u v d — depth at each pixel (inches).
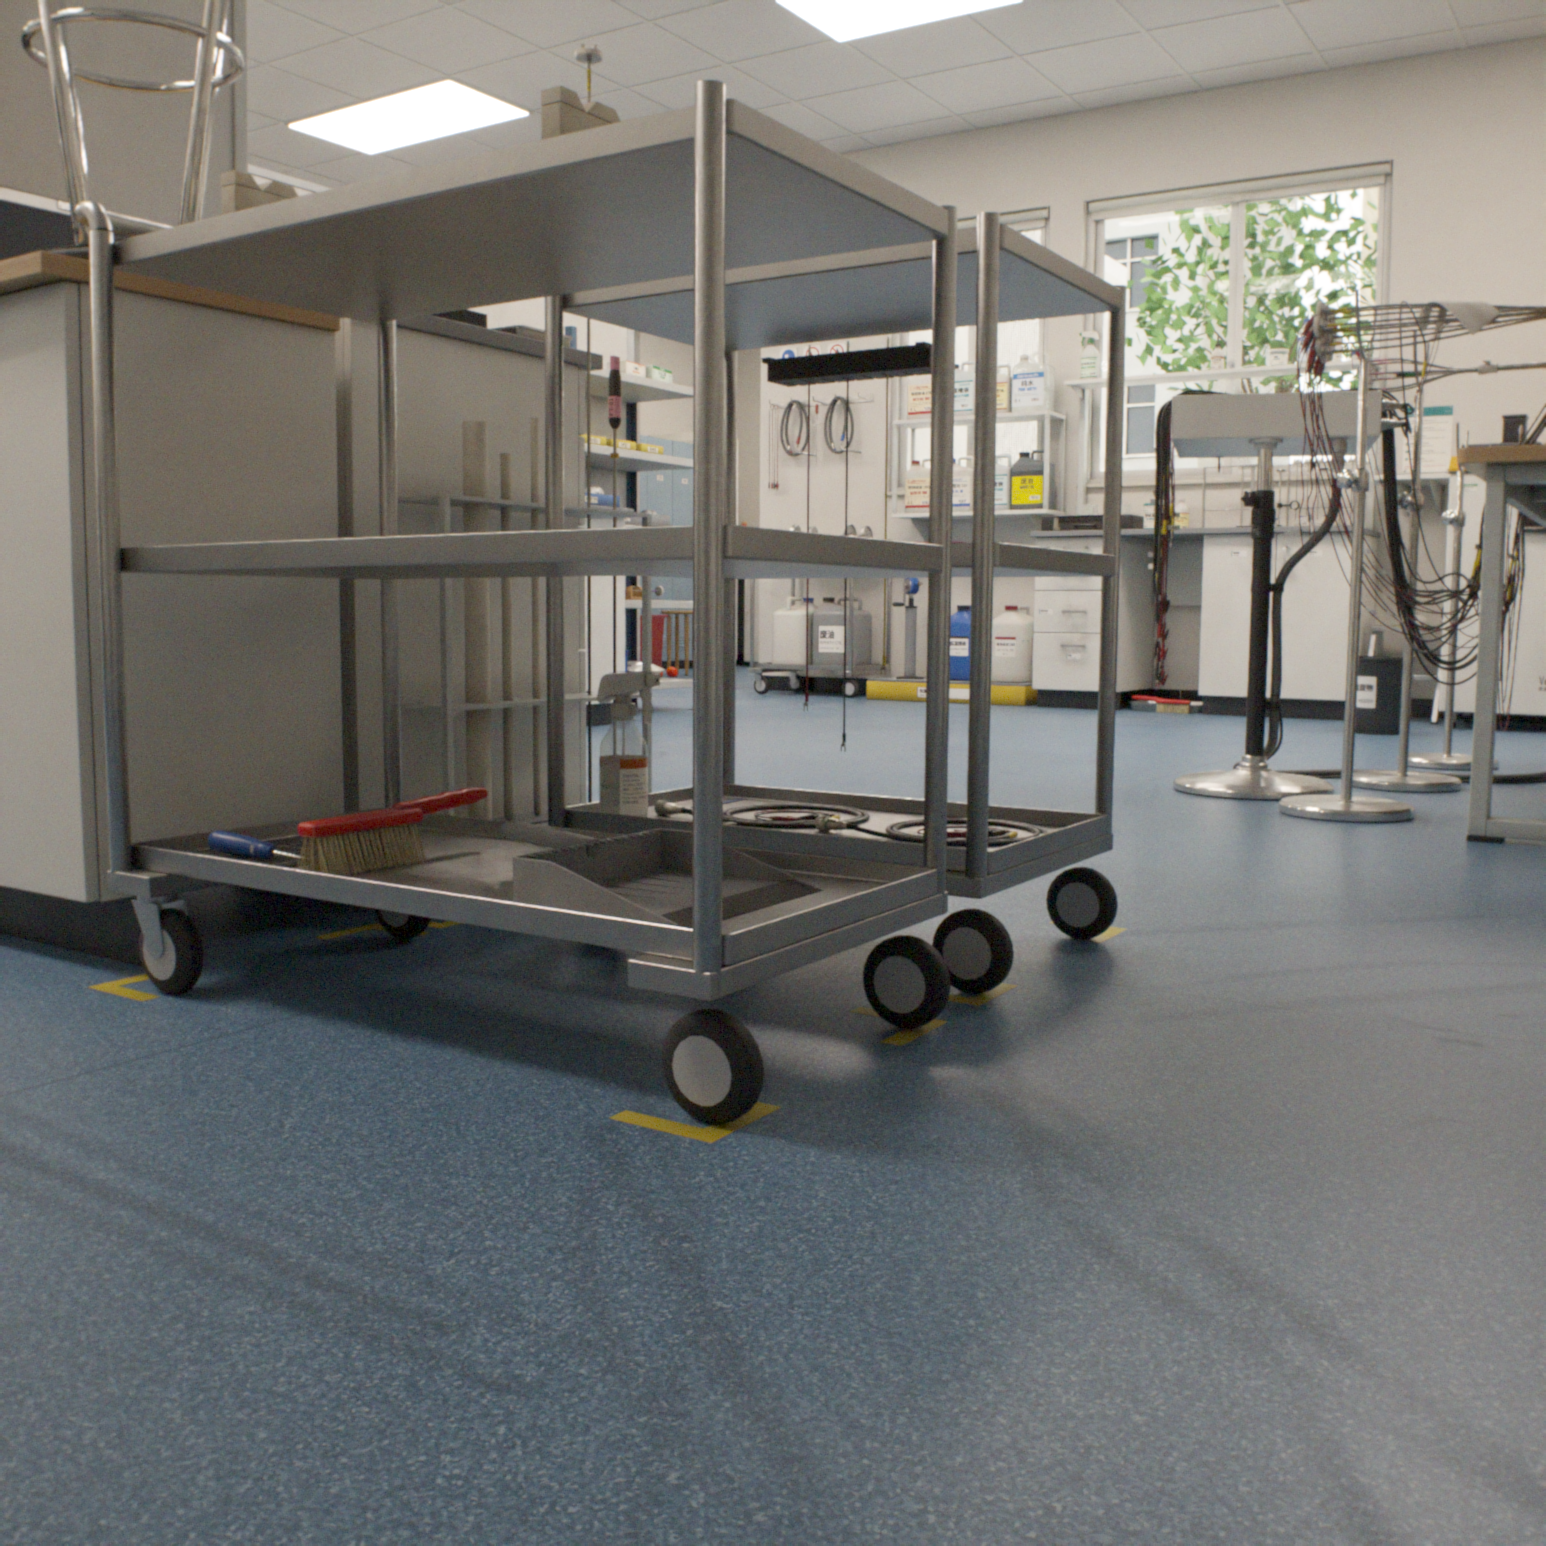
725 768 92.47
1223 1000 67.02
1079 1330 35.73
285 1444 30.35
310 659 79.35
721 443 46.56
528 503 86.99
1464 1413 31.68
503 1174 45.62
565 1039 60.31
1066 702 282.57
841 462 326.53
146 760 71.27
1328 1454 30.18
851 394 323.65
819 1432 31.15
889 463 321.94
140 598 70.39
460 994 67.26
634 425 272.37
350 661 83.30
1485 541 113.16
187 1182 44.50
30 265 64.92
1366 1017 64.12
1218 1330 35.68
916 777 159.32
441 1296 37.30
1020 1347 34.89
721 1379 33.35
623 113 294.07
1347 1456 30.09
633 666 261.08
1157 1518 28.04
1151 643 290.47
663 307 76.51
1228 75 268.34
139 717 70.79
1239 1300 37.28
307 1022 62.33
